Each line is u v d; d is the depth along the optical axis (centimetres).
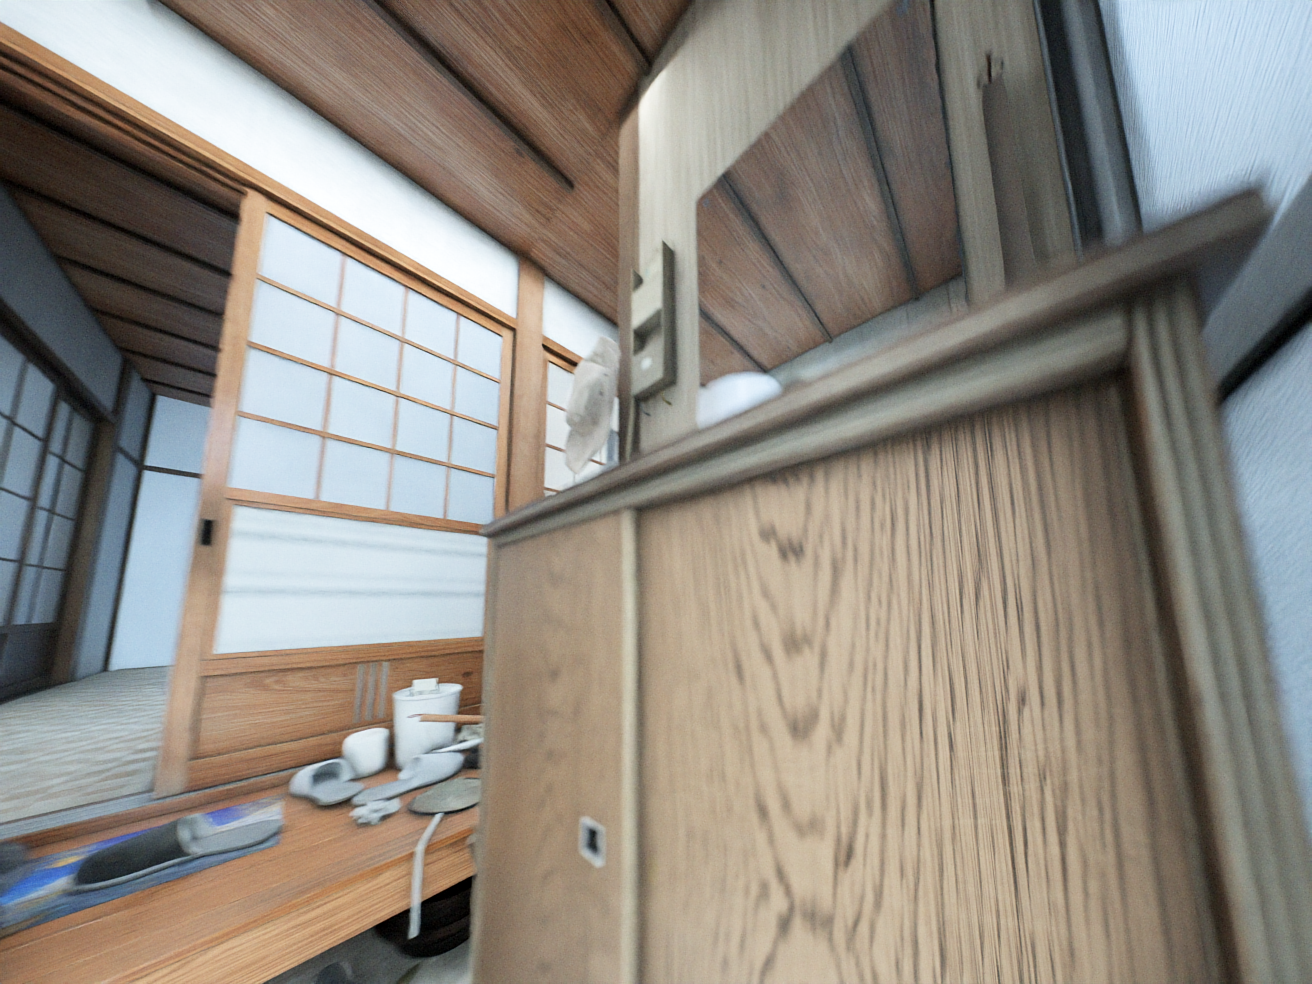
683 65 99.6
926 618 21.6
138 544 282.9
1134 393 15.6
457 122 123.4
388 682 121.8
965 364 19.2
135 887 63.4
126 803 85.5
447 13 100.7
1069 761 17.2
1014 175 46.4
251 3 98.8
